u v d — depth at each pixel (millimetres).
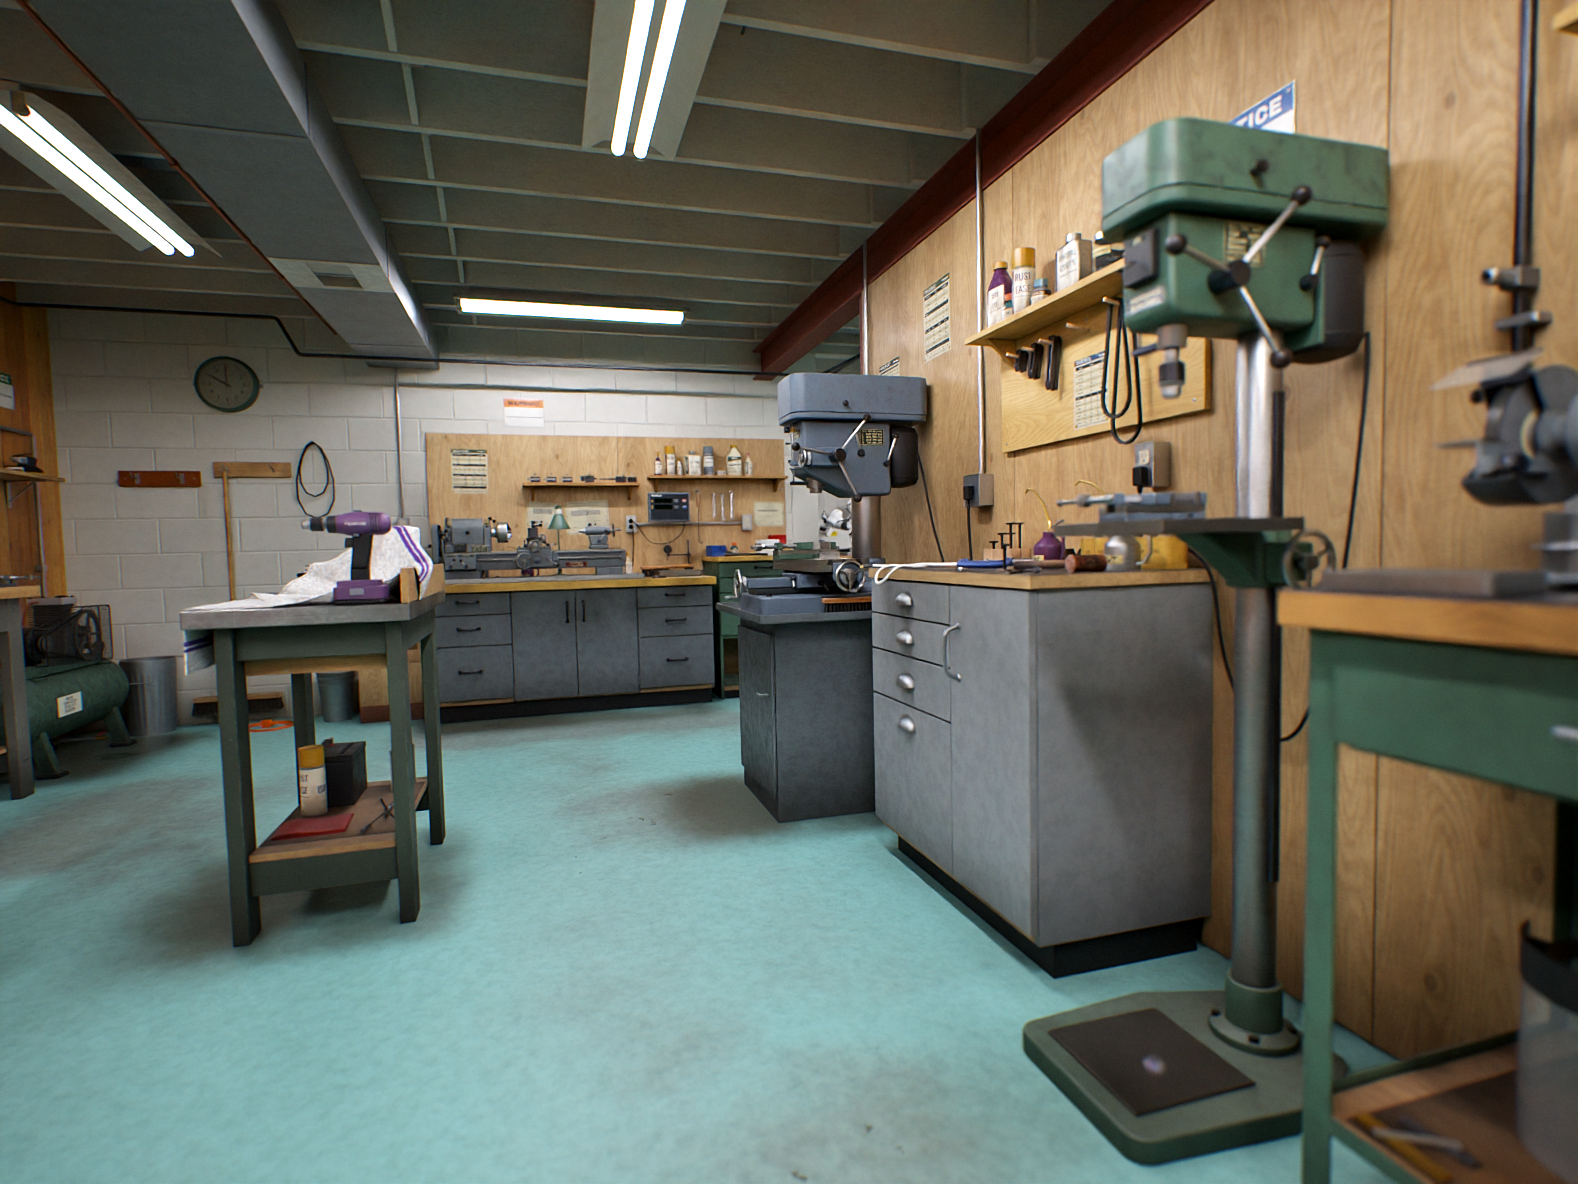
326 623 2046
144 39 1849
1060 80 2438
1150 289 1381
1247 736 1486
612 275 4428
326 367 5016
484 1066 1563
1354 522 1549
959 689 2052
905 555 3475
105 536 4732
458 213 3454
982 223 2782
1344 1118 1053
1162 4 2038
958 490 3013
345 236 3008
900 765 2416
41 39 2372
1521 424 1054
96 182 2939
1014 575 1784
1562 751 791
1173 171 1297
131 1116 1444
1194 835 1898
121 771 3832
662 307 4544
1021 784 1797
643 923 2148
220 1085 1524
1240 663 1491
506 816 3049
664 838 2778
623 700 5079
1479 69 1317
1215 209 1336
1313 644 1054
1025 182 2532
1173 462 1985
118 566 4757
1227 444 1827
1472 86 1328
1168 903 1885
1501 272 1224
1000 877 1897
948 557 3107
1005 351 2569
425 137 2900
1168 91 1955
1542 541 943
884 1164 1293
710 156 2943
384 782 2740
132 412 4744
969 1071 1516
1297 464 1661
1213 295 1359
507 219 3510
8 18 2348
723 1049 1599
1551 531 927
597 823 2947
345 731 4603
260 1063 1588
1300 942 1696
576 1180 1274
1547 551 933
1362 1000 1570
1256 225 1378
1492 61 1299
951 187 3091
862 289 3803
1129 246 1400
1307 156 1361
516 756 3948
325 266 3307
